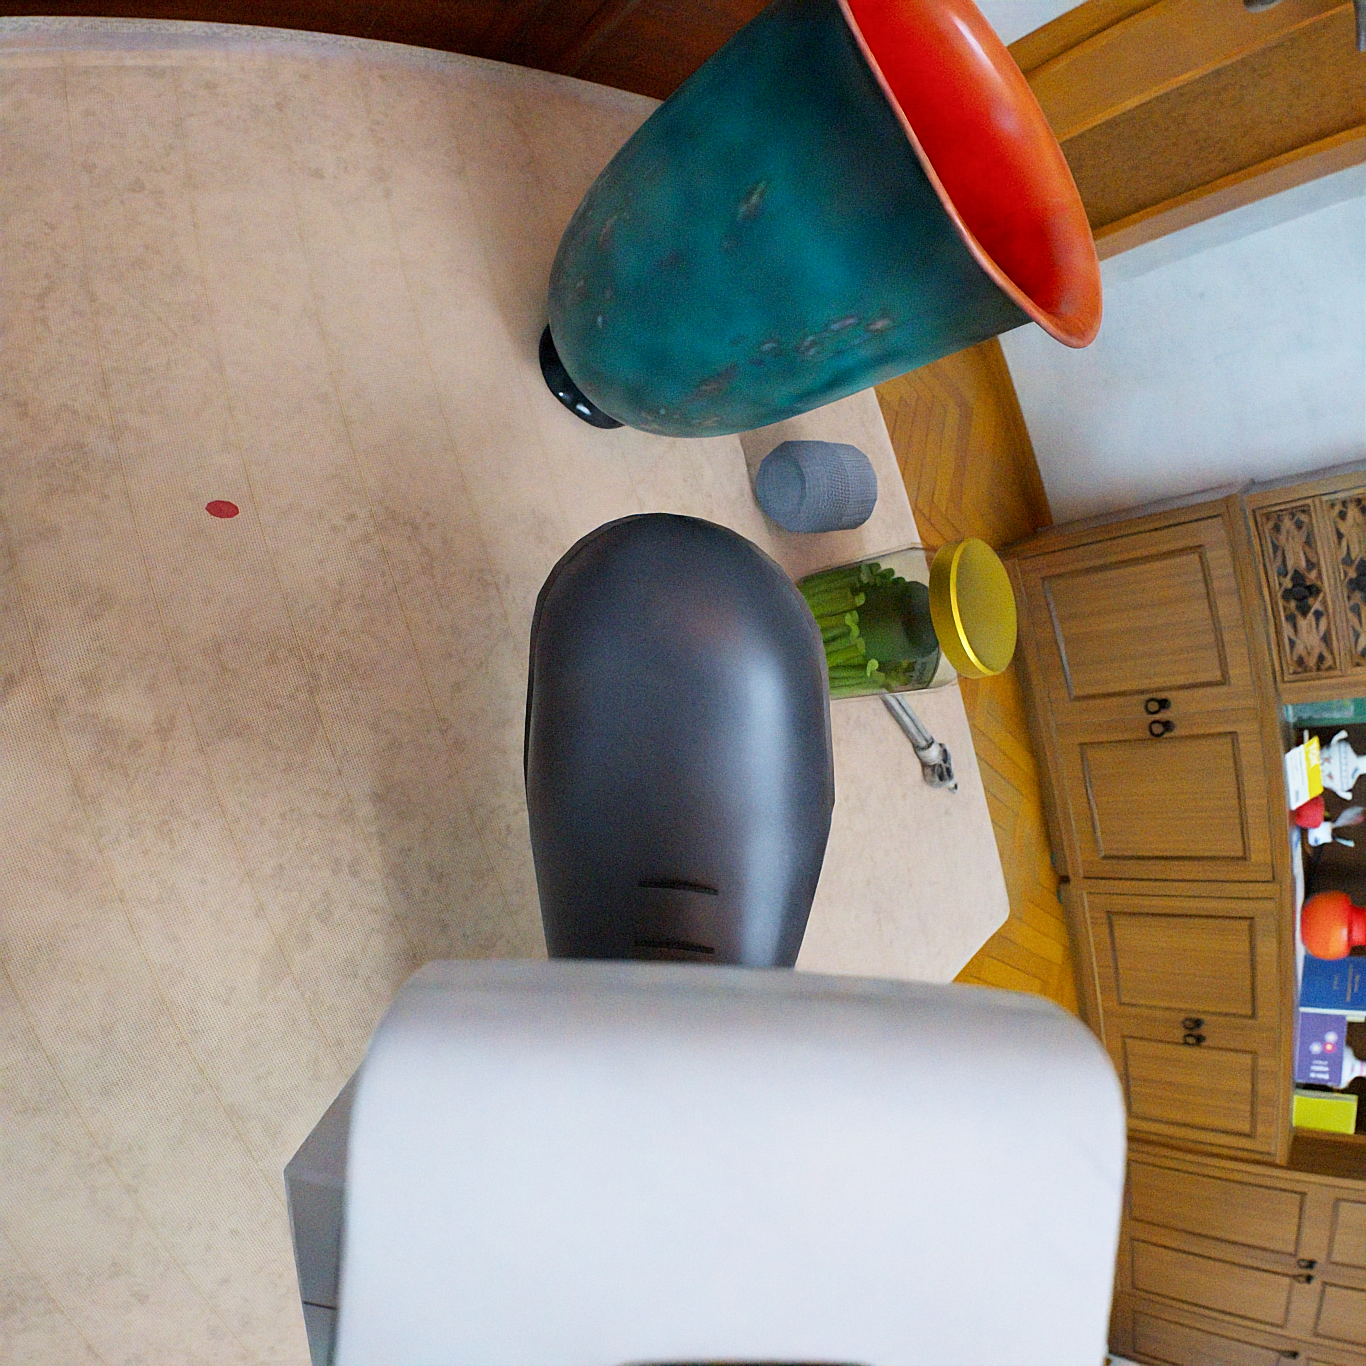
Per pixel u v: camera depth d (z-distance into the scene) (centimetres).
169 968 24.6
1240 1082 160.0
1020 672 182.3
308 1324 9.6
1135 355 170.8
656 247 26.0
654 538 19.9
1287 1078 149.3
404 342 34.1
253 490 28.9
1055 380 188.6
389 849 31.5
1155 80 65.0
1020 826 179.5
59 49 22.2
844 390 30.4
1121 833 170.9
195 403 27.3
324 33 32.7
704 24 44.9
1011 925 172.4
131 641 25.2
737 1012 5.5
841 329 25.5
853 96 18.6
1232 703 143.3
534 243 39.7
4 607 22.0
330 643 30.7
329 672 30.6
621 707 20.0
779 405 31.4
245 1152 25.1
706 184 23.3
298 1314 24.8
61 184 23.0
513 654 36.7
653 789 20.3
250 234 28.9
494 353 37.5
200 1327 22.0
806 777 21.3
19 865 21.5
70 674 23.5
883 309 24.1
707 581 19.6
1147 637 153.7
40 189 22.4
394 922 31.1
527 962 6.4
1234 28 54.3
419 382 34.5
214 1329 22.4
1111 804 171.0
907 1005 5.8
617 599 19.4
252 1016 26.5
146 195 25.6
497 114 38.5
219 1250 23.5
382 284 33.4
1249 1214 161.7
